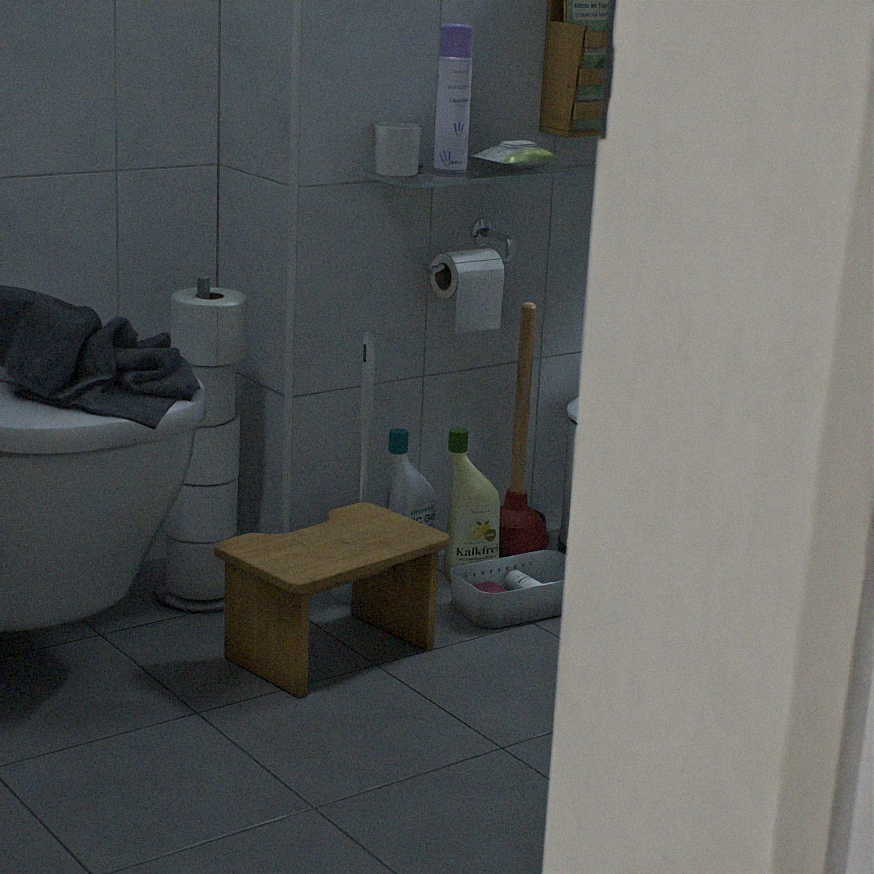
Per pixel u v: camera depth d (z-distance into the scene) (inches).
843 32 41.79
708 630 48.65
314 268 106.50
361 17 103.52
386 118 106.59
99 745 91.62
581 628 53.20
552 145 115.06
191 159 109.41
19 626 94.42
